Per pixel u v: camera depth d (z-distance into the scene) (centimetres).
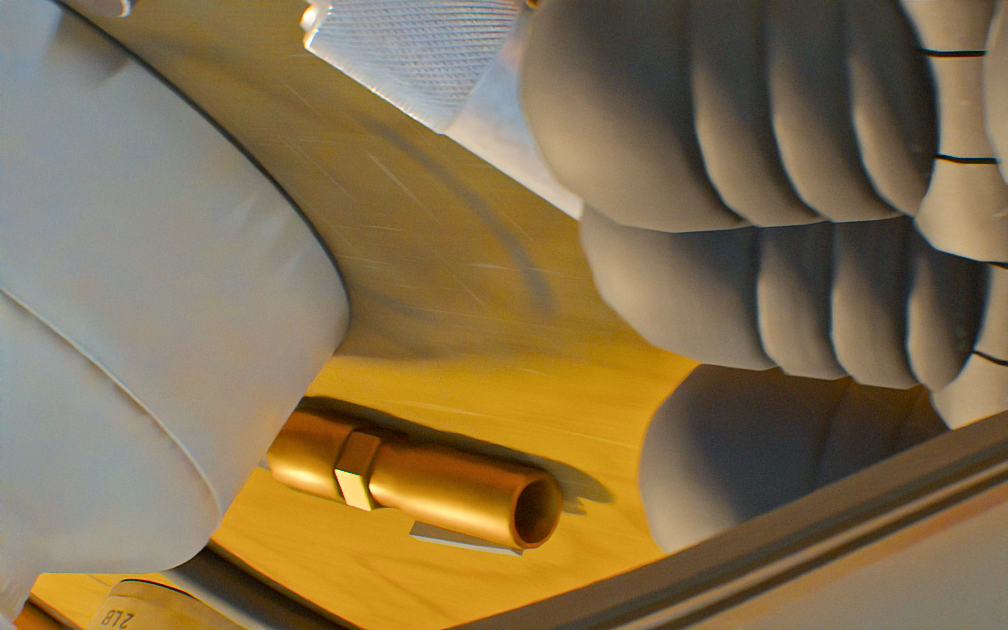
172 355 42.8
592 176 16.5
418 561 59.0
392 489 50.6
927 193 15.9
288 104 40.6
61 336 41.5
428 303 44.9
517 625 7.9
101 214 41.7
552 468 49.0
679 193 16.4
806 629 7.5
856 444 20.5
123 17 41.0
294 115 40.9
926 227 16.1
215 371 43.7
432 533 52.7
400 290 45.0
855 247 18.5
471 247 41.8
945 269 18.3
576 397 45.2
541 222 39.6
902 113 15.5
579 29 16.3
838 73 15.6
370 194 42.1
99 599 80.9
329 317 46.1
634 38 16.1
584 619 7.8
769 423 20.7
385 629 65.9
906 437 20.5
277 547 64.4
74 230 41.5
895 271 18.4
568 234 39.5
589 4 16.4
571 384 44.8
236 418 44.6
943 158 15.7
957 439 8.5
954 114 15.4
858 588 7.6
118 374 42.2
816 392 20.8
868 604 7.6
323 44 32.7
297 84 39.8
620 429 45.4
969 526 7.8
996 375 18.5
